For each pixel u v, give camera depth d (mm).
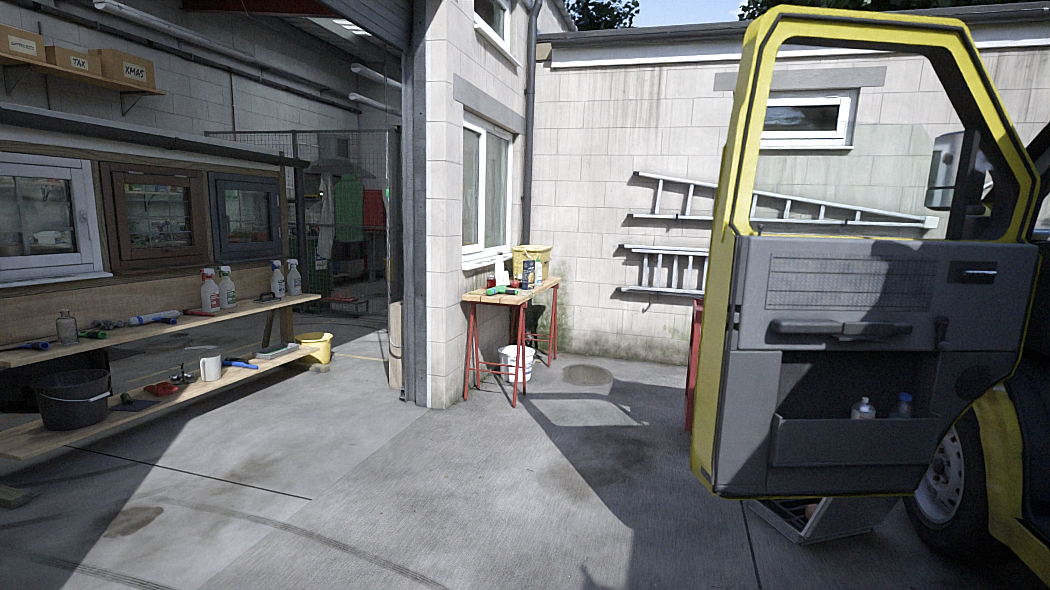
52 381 2513
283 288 3726
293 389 3600
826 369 1659
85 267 2598
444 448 2789
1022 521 1574
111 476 2397
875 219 3929
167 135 2945
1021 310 1607
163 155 2932
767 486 1634
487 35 3403
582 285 4662
